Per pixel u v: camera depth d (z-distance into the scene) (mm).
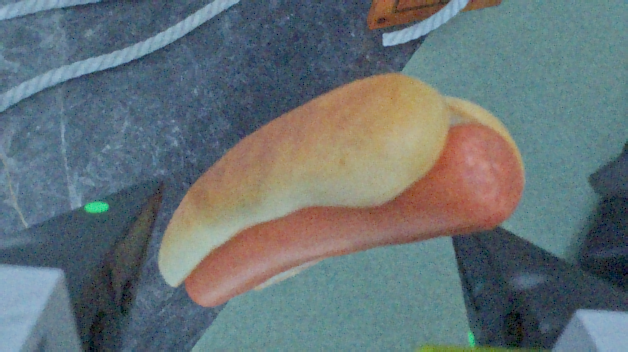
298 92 445
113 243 99
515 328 97
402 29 491
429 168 86
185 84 435
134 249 112
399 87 90
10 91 400
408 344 365
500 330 106
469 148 85
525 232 414
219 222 124
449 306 380
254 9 480
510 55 495
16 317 66
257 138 117
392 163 84
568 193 435
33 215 372
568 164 448
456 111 102
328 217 111
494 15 516
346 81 457
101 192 385
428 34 492
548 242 413
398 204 94
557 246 412
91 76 428
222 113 427
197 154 408
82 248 95
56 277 72
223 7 467
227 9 476
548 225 420
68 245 96
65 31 444
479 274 118
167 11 467
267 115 432
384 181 86
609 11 540
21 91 403
